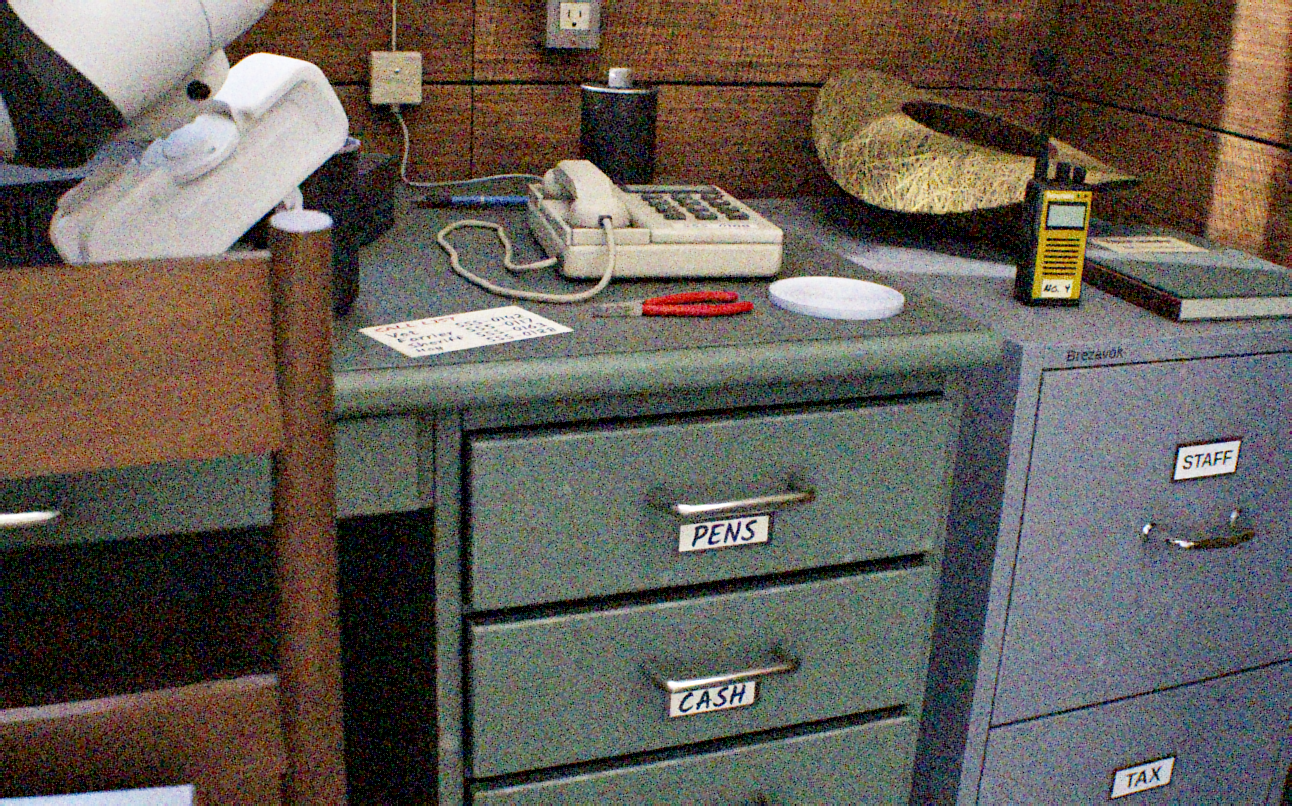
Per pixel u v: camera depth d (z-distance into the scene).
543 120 1.591
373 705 1.297
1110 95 1.714
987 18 1.758
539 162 1.605
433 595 0.990
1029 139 1.568
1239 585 1.321
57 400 0.556
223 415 0.589
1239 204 1.525
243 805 0.923
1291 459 1.293
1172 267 1.334
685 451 1.000
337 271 0.980
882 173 1.442
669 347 0.967
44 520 0.807
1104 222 1.678
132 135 0.767
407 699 1.126
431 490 0.959
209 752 0.664
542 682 1.018
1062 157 1.477
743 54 1.654
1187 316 1.236
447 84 1.548
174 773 0.660
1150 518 1.244
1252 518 1.297
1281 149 1.459
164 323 0.566
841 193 1.762
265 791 0.941
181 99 0.763
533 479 0.963
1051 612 1.234
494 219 1.347
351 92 1.501
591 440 0.970
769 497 0.994
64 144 0.627
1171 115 1.614
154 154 0.826
